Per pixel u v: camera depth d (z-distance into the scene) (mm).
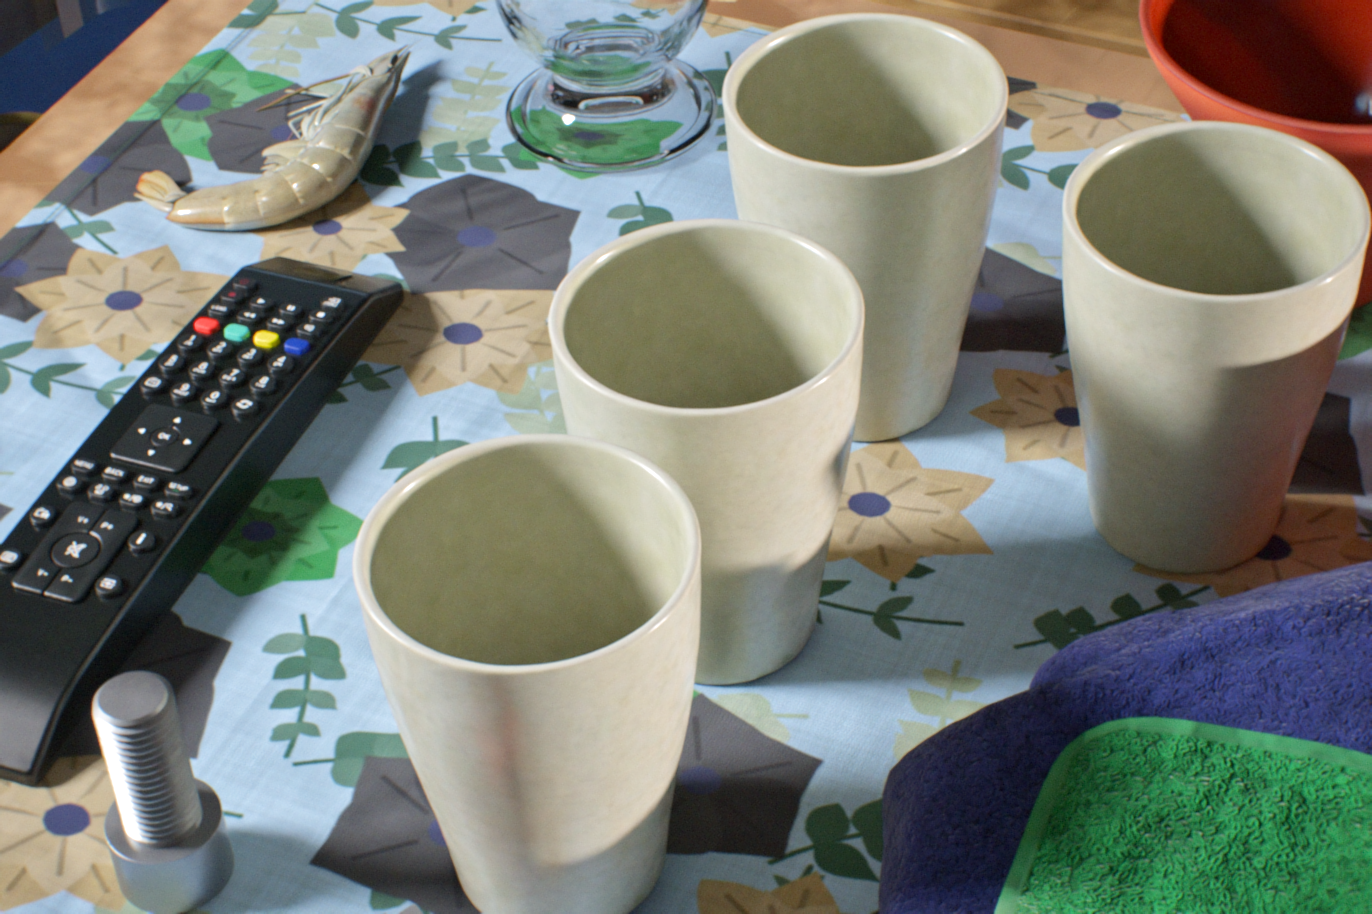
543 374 832
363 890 679
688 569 604
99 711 640
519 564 661
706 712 721
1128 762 636
